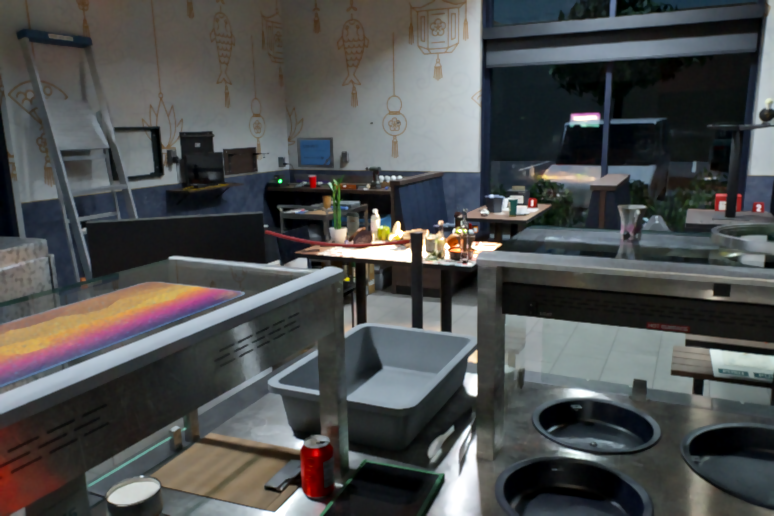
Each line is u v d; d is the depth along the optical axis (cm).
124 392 82.7
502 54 648.9
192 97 619.8
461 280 639.1
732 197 514.8
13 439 69.9
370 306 578.4
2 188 469.3
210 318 98.1
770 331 119.0
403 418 144.1
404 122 701.4
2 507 69.4
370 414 146.3
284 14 736.1
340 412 133.7
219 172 649.5
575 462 141.6
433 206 664.6
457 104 673.0
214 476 138.5
